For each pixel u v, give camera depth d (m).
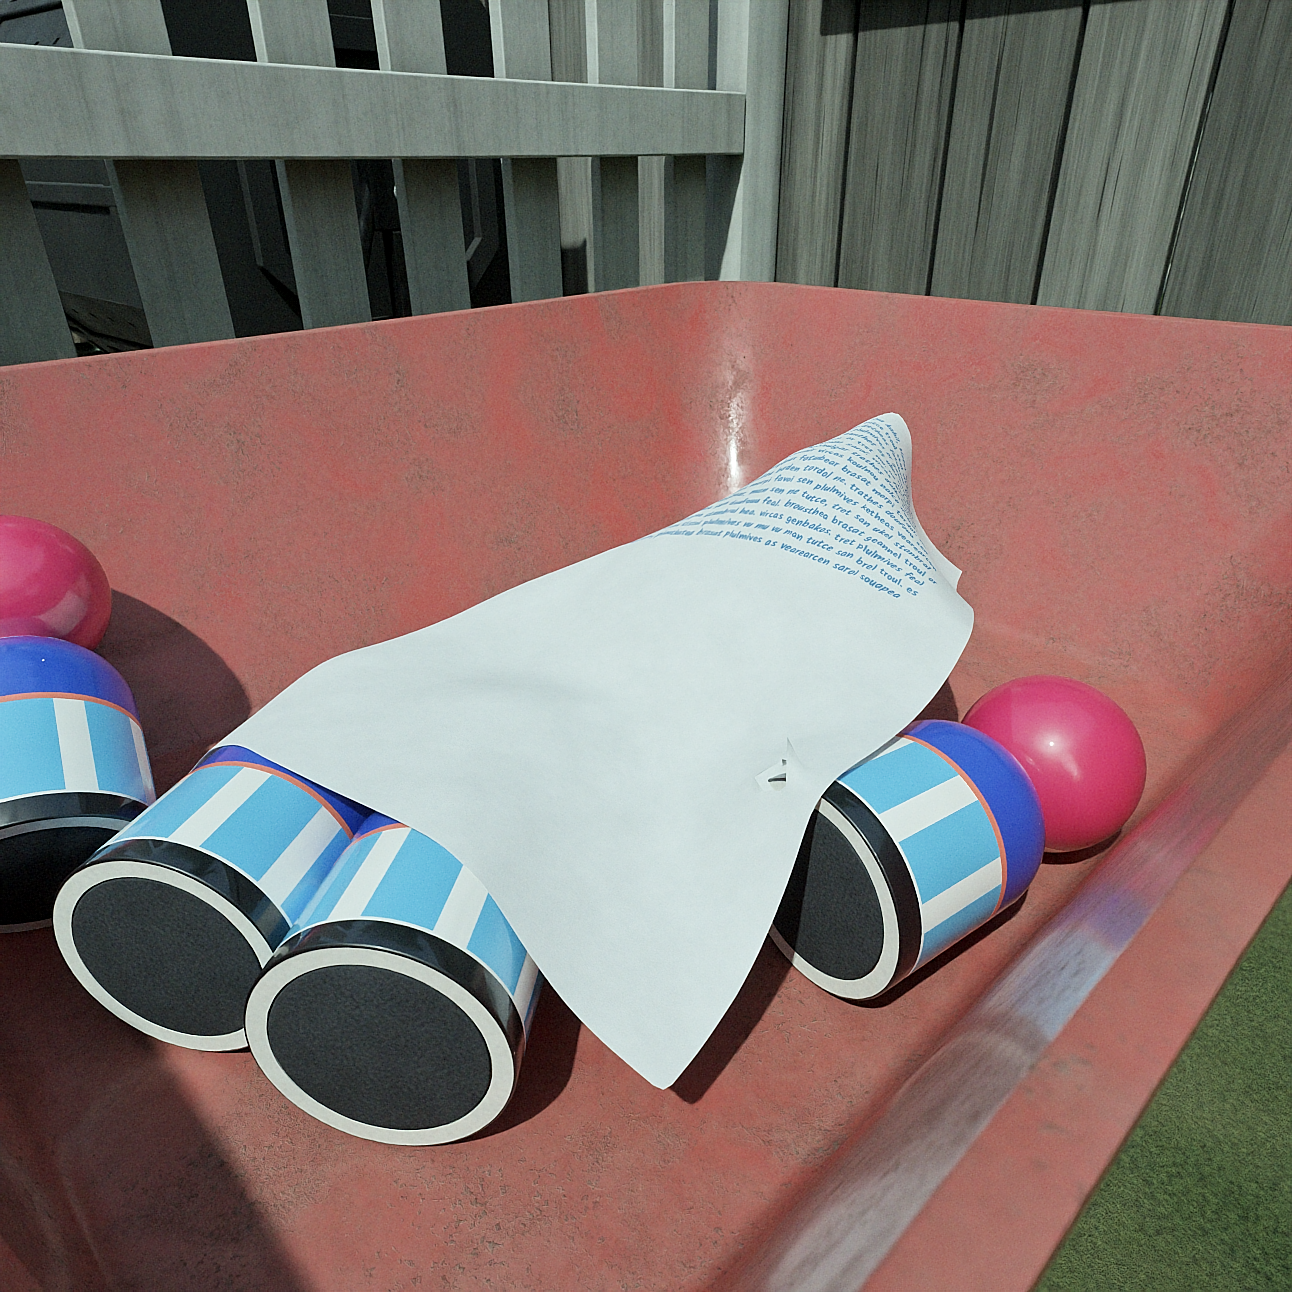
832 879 0.364
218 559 0.581
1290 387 0.571
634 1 1.103
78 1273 0.284
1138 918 0.147
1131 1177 0.775
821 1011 0.382
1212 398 0.598
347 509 0.634
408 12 0.909
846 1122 0.336
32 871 0.392
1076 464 0.651
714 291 0.841
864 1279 0.097
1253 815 0.161
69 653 0.426
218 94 0.776
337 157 0.862
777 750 0.402
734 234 1.318
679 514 0.824
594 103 1.057
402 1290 0.291
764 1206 0.311
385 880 0.317
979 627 0.686
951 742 0.392
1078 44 1.062
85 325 1.511
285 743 0.395
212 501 0.580
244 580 0.590
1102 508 0.639
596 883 0.361
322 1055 0.314
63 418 0.532
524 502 0.724
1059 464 0.658
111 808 0.389
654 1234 0.305
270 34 0.826
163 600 0.561
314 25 0.850
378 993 0.298
